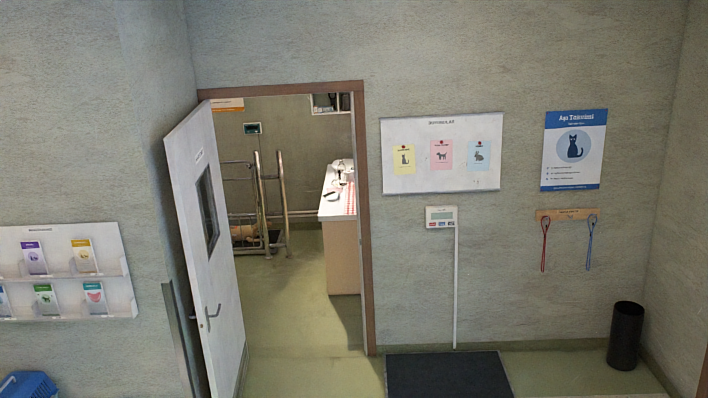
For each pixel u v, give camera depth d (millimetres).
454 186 3707
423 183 3707
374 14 3343
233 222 6585
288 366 4204
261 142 6207
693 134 3267
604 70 3415
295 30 3395
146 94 2735
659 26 3308
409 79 3480
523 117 3542
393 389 3813
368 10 3336
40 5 2419
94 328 3046
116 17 2437
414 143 3607
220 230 3616
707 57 3094
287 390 3951
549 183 3687
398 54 3426
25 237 2828
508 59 3412
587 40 3353
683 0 3249
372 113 3568
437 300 4066
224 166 6328
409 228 3859
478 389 3759
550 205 3758
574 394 3729
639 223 3784
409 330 4171
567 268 3931
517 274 3963
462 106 3531
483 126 3549
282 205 5692
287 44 3427
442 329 4157
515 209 3778
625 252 3868
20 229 2812
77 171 2704
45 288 2910
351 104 3600
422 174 3684
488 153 3613
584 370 3948
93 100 2569
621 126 3541
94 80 2535
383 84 3497
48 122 2617
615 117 3521
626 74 3419
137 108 2620
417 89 3501
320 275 5507
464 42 3385
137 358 3111
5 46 2491
